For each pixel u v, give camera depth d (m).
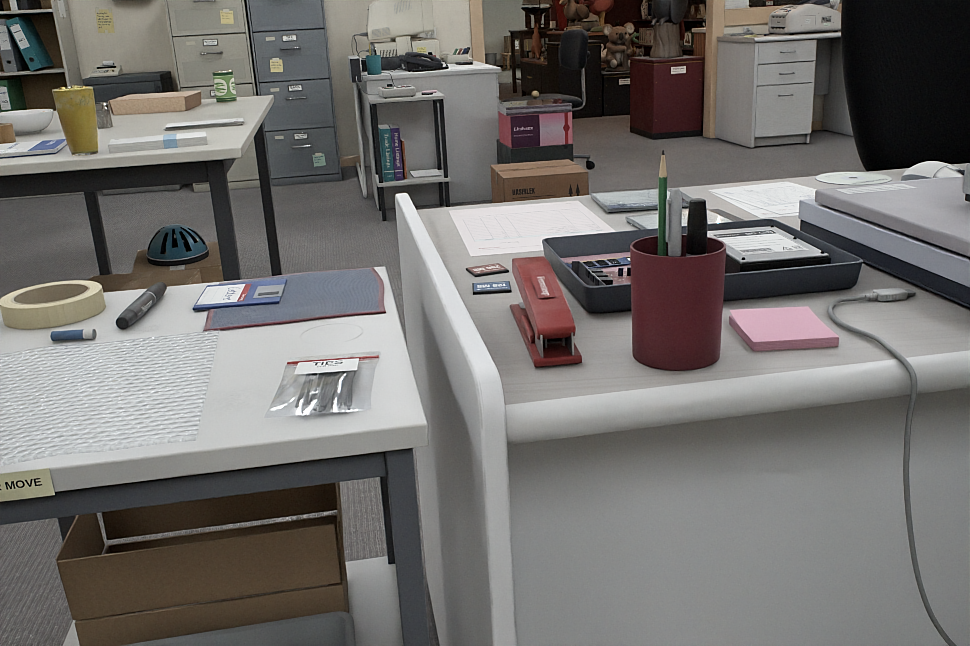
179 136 2.187
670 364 0.770
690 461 0.966
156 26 6.130
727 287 0.929
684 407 0.733
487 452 0.710
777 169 5.614
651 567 1.000
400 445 0.699
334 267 3.924
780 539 1.019
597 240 1.118
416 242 1.138
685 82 7.016
